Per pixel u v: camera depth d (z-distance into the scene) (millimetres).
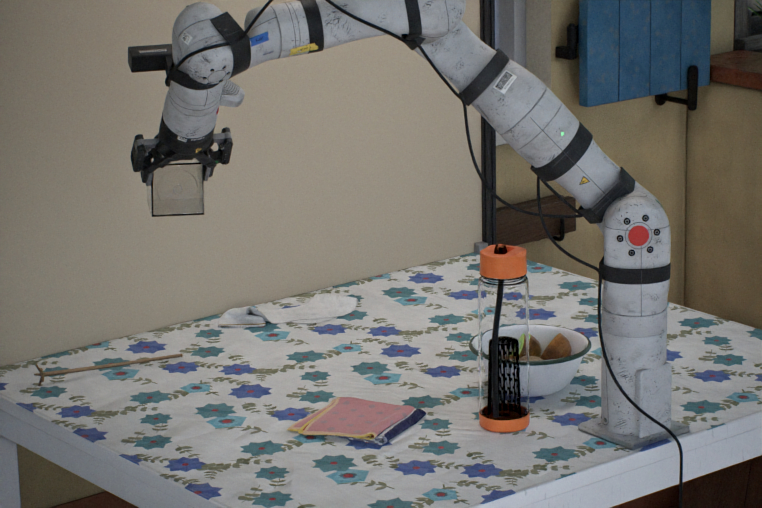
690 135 4950
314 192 3915
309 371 3534
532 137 3099
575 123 3125
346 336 3702
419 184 4061
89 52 3578
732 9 4980
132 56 3172
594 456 3150
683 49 4780
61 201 3600
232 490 3056
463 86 3120
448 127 4077
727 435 3271
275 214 3872
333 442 3226
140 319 3740
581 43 4633
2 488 3567
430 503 2996
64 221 3611
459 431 3258
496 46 4736
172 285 3766
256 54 2979
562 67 4687
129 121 3650
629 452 3162
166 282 3758
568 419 3297
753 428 3304
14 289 3578
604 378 3208
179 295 3779
